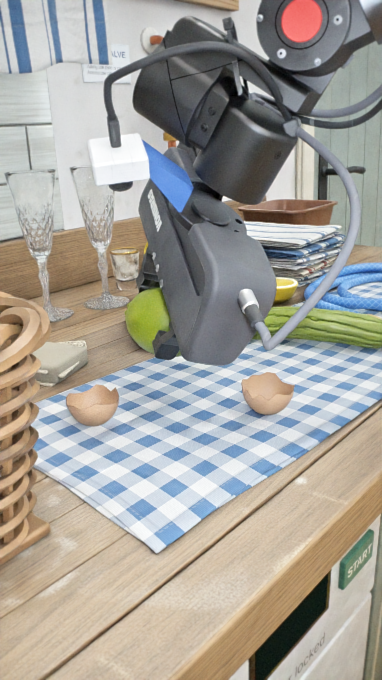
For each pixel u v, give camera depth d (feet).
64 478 1.268
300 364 1.831
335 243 2.959
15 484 1.111
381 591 1.781
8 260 2.659
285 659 1.316
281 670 1.312
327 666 1.545
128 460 1.332
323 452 1.344
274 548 1.037
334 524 1.109
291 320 1.066
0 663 0.824
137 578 0.982
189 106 1.195
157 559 1.025
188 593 0.943
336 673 1.617
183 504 1.158
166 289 1.402
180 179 1.252
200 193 1.440
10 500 0.977
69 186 2.910
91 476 1.271
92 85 2.884
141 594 0.946
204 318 1.188
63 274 2.908
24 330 0.910
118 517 1.129
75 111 2.843
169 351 1.483
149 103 1.238
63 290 2.928
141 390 1.703
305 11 1.045
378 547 1.664
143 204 1.634
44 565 1.022
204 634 0.861
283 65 1.094
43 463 1.332
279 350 1.957
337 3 1.021
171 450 1.369
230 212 1.438
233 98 1.224
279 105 1.158
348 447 1.356
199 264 1.287
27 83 2.584
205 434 1.434
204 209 1.363
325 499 1.169
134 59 3.046
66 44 1.931
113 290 2.882
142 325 1.538
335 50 1.050
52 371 1.769
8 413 0.914
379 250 3.502
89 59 1.980
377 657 1.905
